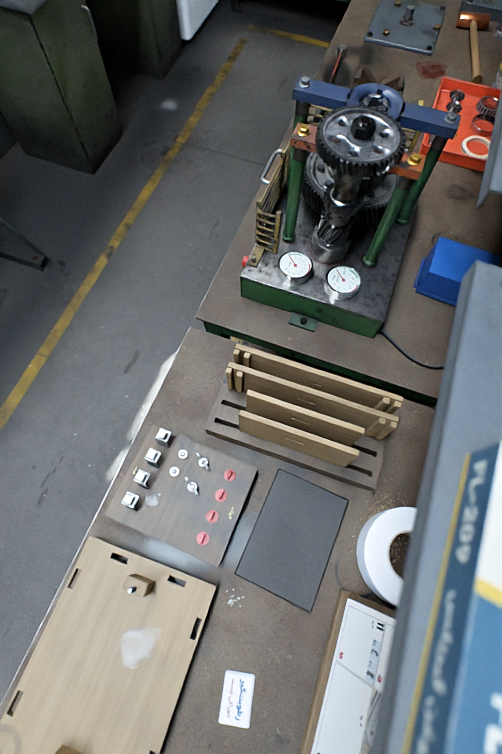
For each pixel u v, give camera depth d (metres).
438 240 0.884
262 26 2.824
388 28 1.298
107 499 0.729
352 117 0.646
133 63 2.548
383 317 0.803
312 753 0.583
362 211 0.793
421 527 0.313
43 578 1.460
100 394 1.739
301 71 2.637
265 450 0.736
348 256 0.861
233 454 0.765
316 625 0.658
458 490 0.317
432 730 0.233
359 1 1.377
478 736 0.218
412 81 1.215
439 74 1.228
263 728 0.606
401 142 0.618
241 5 2.896
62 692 0.593
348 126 0.638
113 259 2.022
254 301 0.901
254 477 0.738
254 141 2.374
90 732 0.576
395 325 0.883
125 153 2.317
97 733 0.575
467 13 1.291
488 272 0.400
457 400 0.346
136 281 1.973
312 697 0.621
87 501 1.566
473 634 0.236
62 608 0.634
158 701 0.590
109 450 1.645
